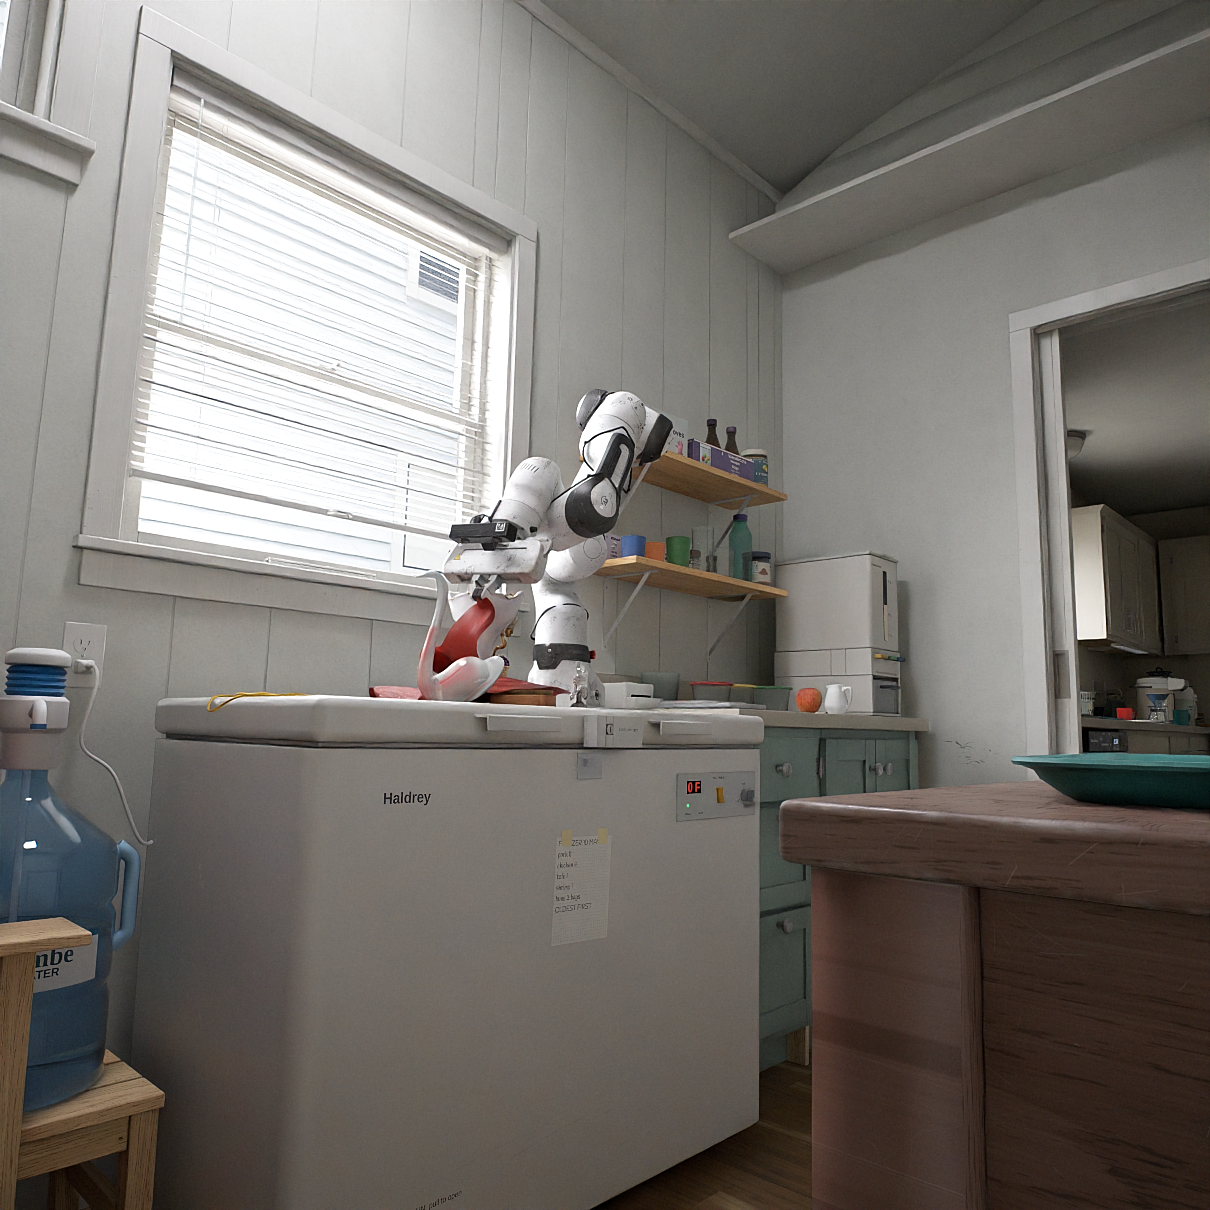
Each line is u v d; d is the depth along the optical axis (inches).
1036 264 107.79
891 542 116.77
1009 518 106.70
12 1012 43.41
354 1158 46.11
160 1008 55.56
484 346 92.21
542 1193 54.90
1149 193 99.89
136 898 54.05
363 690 77.46
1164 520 251.60
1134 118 97.26
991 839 10.50
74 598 61.63
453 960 51.54
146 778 64.13
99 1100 48.29
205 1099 50.19
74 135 62.75
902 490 116.53
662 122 115.02
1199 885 9.04
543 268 97.30
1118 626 207.67
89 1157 47.12
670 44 107.36
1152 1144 9.86
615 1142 59.74
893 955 11.50
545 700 61.13
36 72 65.32
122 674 63.50
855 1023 11.74
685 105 116.35
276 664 71.92
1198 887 9.04
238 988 48.93
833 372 125.64
